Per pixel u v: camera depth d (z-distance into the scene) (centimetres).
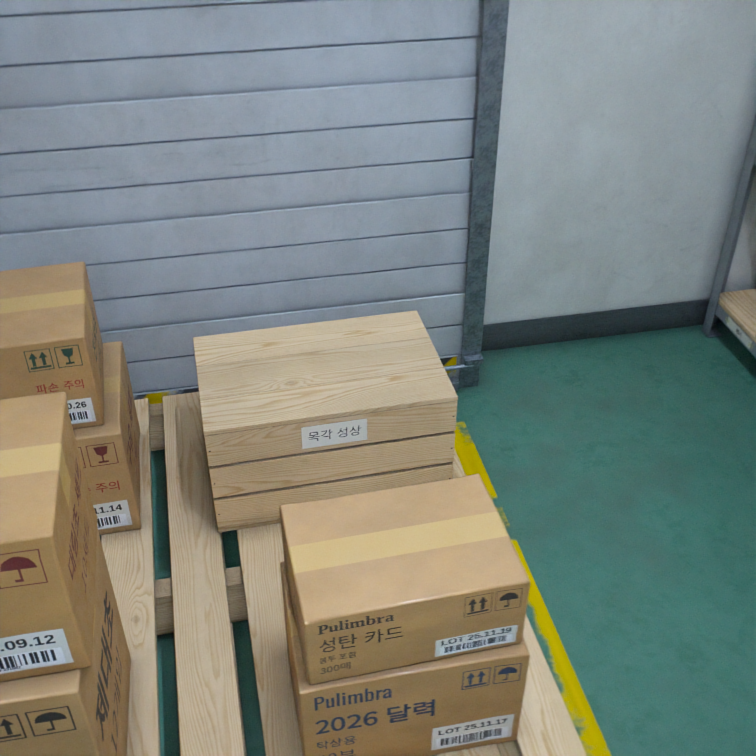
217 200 195.1
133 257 197.6
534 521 197.6
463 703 132.5
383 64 186.4
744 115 223.1
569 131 216.1
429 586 121.6
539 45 202.4
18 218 188.6
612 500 202.8
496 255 232.2
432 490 136.1
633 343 251.4
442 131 196.3
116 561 169.9
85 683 115.3
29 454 109.3
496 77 188.5
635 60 209.0
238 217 197.1
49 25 169.5
